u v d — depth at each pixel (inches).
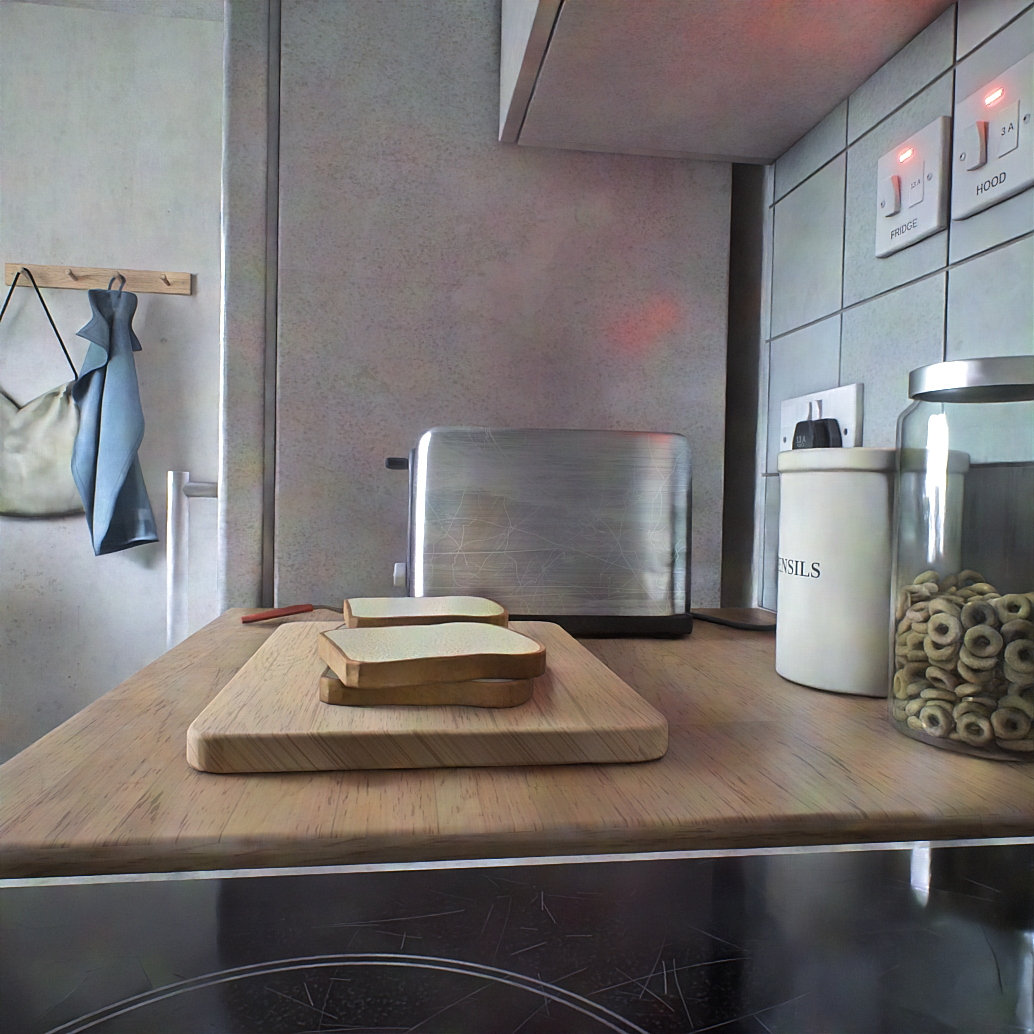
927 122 25.73
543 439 28.08
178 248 89.63
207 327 90.28
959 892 10.97
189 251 89.80
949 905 10.61
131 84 88.50
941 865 11.77
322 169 35.26
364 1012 8.20
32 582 88.58
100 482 84.25
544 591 28.12
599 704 16.88
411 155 35.75
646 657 25.45
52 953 9.12
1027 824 13.44
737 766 15.32
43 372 88.13
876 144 28.52
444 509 27.94
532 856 12.32
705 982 8.82
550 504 28.07
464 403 36.38
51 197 87.73
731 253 41.85
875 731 17.82
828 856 11.99
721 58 28.08
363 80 35.38
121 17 88.16
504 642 18.02
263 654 21.25
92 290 84.94
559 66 28.82
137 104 88.64
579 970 9.00
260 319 35.21
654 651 26.45
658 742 15.51
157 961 9.01
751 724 18.18
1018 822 13.43
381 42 35.44
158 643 90.56
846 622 20.98
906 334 26.61
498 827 12.38
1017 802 13.77
